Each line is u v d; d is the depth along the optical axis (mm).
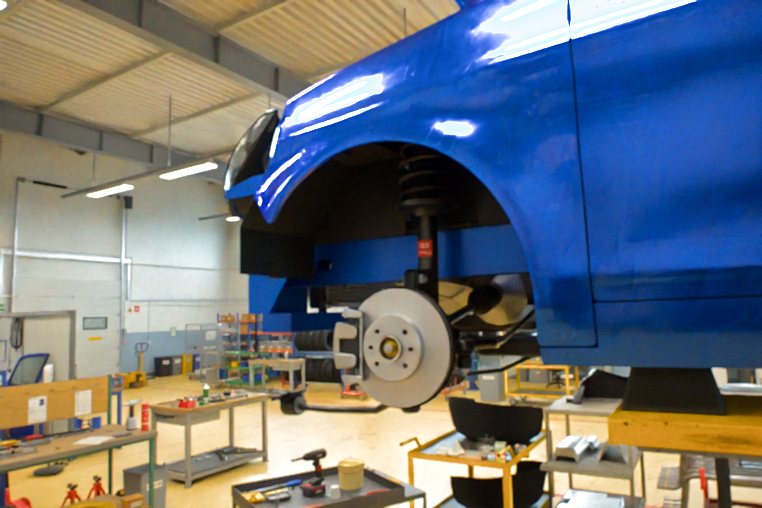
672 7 835
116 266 16342
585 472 4026
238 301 19796
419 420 9166
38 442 4120
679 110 819
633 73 865
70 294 14929
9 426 4214
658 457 6372
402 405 1168
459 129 1016
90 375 15217
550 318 916
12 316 8024
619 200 863
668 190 825
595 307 885
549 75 940
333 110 1216
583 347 908
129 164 17000
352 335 1218
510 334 1294
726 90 786
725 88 787
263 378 12685
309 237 1608
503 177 953
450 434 4781
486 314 1766
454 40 1068
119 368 16001
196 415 6064
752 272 764
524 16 986
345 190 1580
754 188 767
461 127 1016
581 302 893
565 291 901
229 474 6279
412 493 3038
